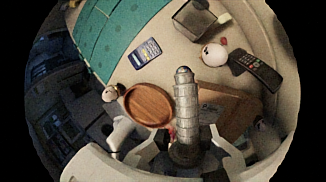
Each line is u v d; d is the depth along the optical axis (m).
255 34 0.090
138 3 0.167
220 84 0.242
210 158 0.913
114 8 0.180
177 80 0.058
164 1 0.154
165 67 0.265
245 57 0.134
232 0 0.066
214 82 0.245
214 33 0.175
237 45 0.166
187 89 0.053
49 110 0.820
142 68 0.286
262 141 0.258
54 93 0.924
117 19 0.205
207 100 0.197
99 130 1.400
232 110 0.188
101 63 0.312
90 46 0.281
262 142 0.256
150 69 0.281
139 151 0.053
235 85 0.225
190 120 0.054
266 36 0.055
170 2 0.156
